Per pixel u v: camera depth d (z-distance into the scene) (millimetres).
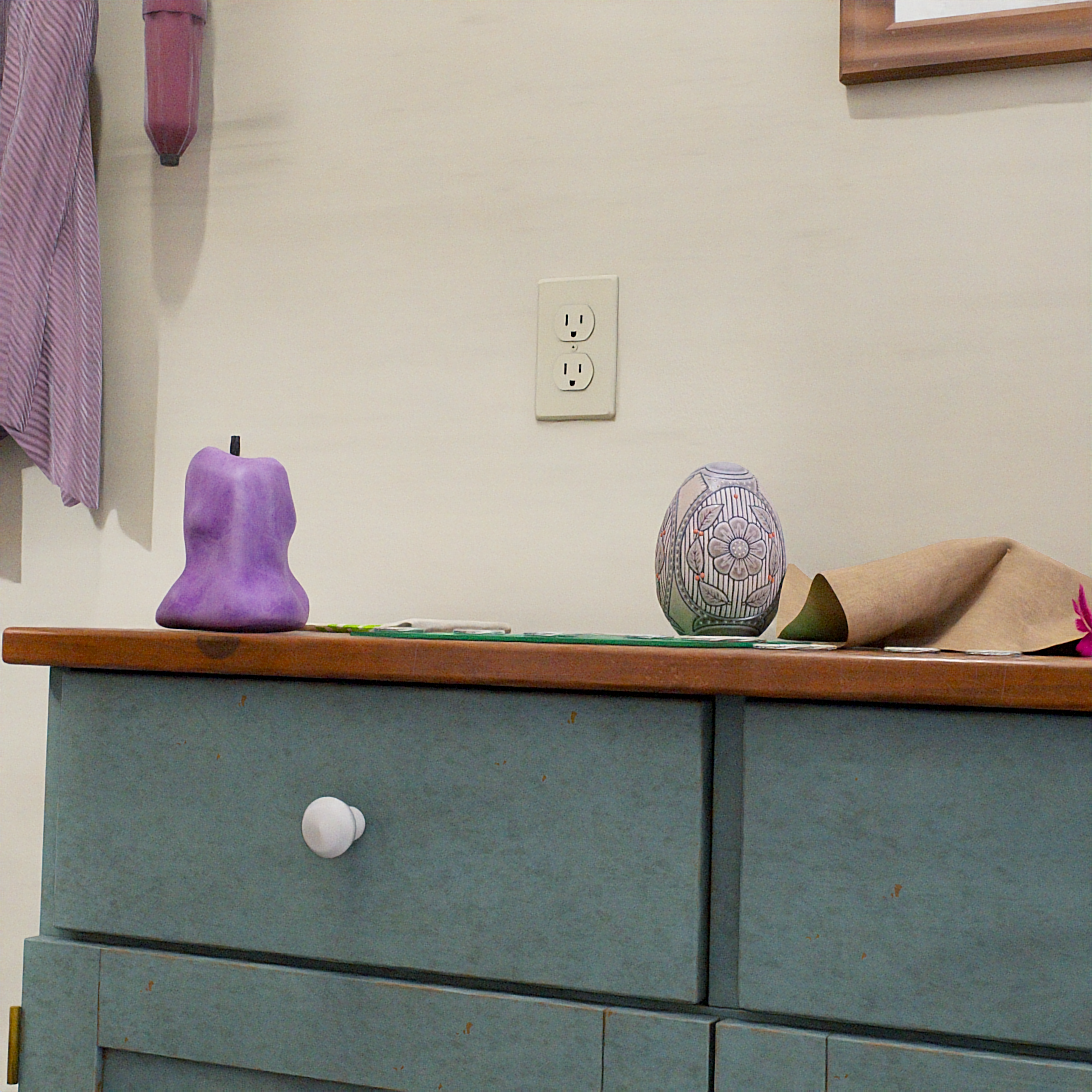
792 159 1403
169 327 1642
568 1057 996
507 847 1025
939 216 1353
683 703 985
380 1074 1045
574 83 1484
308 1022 1066
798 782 956
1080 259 1309
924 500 1347
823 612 1151
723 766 986
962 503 1335
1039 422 1315
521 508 1485
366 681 1495
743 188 1419
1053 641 1103
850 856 942
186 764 1118
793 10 1409
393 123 1554
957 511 1337
